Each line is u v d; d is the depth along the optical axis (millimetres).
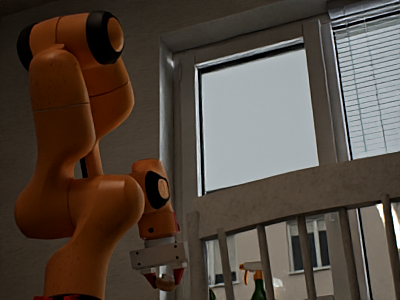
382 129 2526
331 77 2744
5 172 2938
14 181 2901
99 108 1651
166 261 1813
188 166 2765
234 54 2926
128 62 2967
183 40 3007
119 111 1659
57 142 1452
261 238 1247
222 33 2977
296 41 2871
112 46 1515
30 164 2911
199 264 1279
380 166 1219
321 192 1229
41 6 3299
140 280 2508
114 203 1447
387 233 1174
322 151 2595
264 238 1248
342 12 2824
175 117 2916
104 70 1619
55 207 1467
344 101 2629
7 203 2864
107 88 1633
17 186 2884
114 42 1516
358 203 1202
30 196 1484
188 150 2797
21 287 2667
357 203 1202
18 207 1493
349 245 1190
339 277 2372
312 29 2843
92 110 1660
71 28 1512
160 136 2756
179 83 2985
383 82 2615
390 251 1164
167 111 2878
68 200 1465
